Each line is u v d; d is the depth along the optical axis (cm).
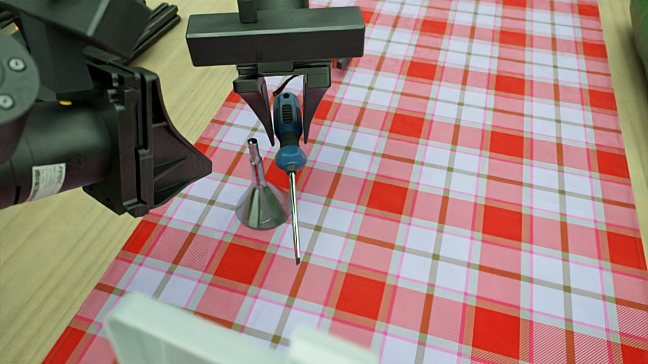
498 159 56.3
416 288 44.9
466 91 65.3
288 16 31.9
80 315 43.3
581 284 45.0
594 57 70.5
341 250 47.8
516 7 80.8
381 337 41.7
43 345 41.5
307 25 31.1
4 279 46.1
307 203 52.0
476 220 50.2
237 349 15.0
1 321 43.1
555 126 60.2
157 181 34.2
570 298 44.0
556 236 48.8
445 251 47.7
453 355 40.5
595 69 68.5
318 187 53.6
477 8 80.7
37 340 41.9
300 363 13.7
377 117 61.7
